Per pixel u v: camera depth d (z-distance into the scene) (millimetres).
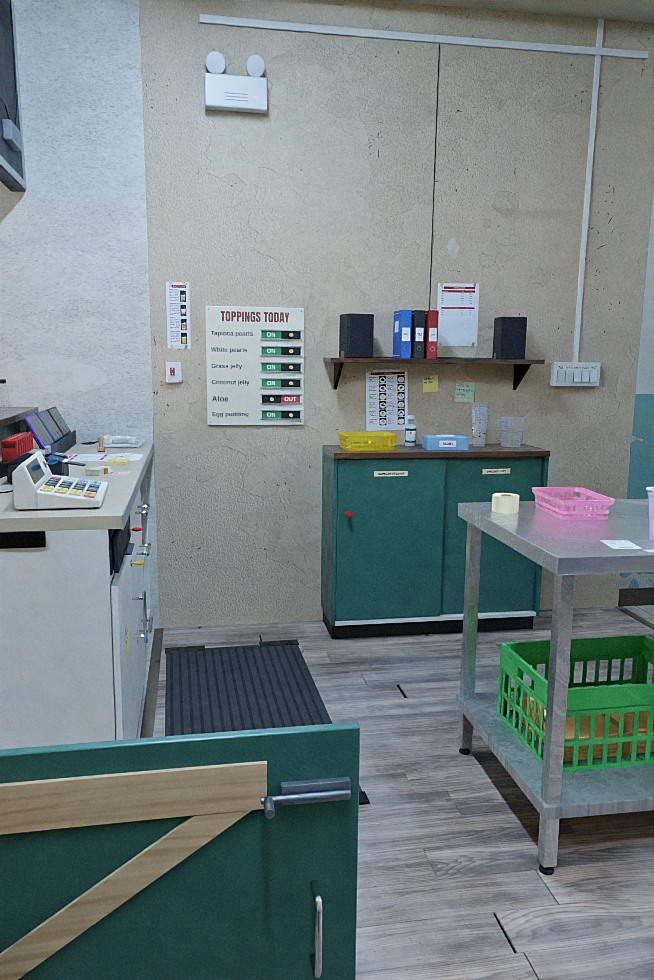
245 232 3508
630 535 2061
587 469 4010
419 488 3550
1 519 1905
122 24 3277
